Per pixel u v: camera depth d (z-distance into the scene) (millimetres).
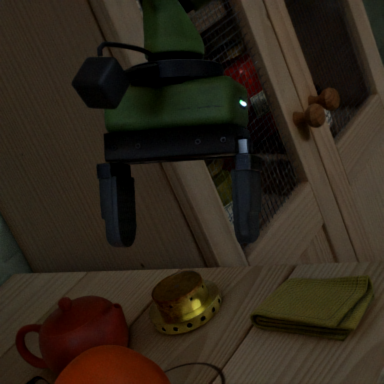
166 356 738
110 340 738
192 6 551
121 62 818
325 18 1302
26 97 923
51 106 909
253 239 539
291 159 1070
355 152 1203
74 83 462
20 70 904
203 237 895
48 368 805
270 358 669
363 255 1197
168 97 532
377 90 1289
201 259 916
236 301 778
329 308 673
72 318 742
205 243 899
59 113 908
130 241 573
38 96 911
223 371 679
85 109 882
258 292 777
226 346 713
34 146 963
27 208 1040
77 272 1000
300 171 1083
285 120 1051
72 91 878
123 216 560
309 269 778
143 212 924
